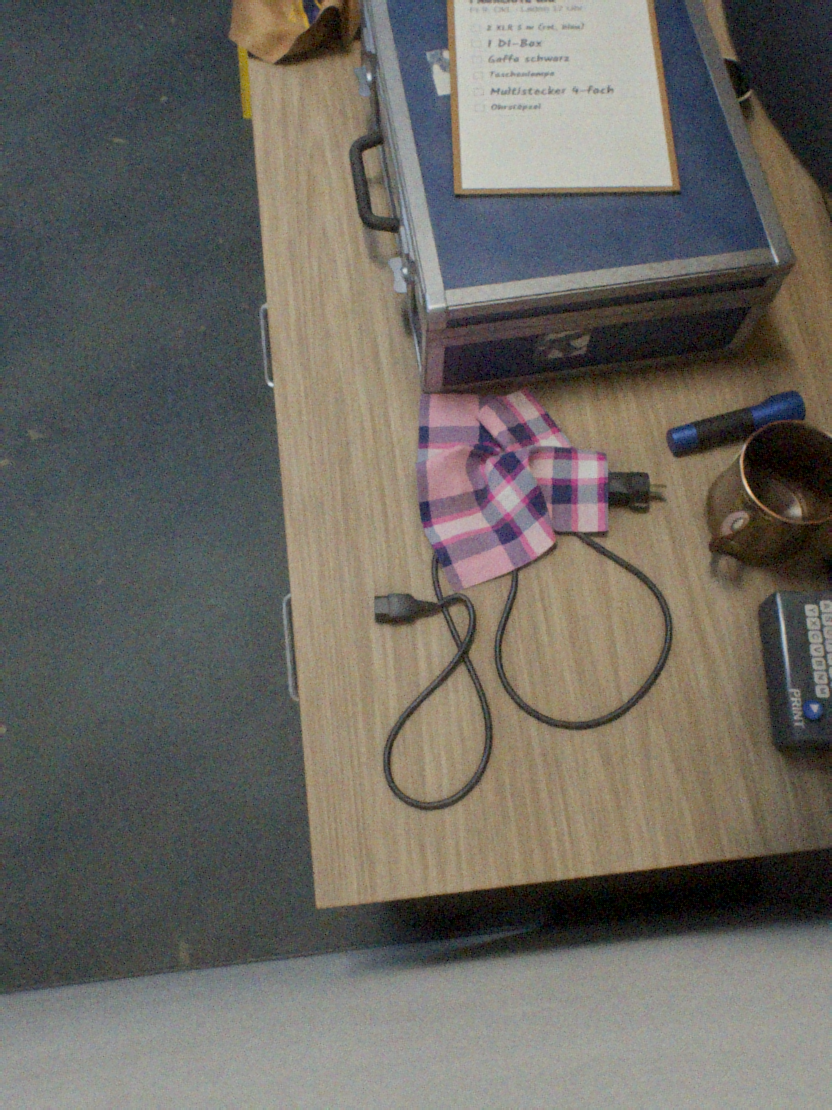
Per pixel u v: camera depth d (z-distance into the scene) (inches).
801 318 43.92
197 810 70.14
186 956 66.71
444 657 38.55
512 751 37.22
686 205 37.89
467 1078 15.08
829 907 48.33
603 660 38.43
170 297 85.76
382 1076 16.15
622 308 38.08
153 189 90.01
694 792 36.60
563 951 40.01
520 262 37.03
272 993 36.51
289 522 40.69
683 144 38.96
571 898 67.73
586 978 28.04
